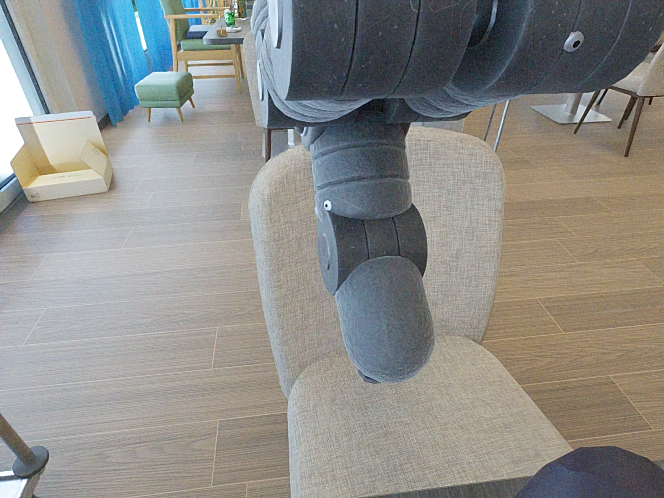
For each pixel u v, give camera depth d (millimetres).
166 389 1265
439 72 55
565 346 1393
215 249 1866
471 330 816
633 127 2606
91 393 1256
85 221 2072
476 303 786
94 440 1134
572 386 1264
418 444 634
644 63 2813
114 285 1667
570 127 3137
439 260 749
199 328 1472
